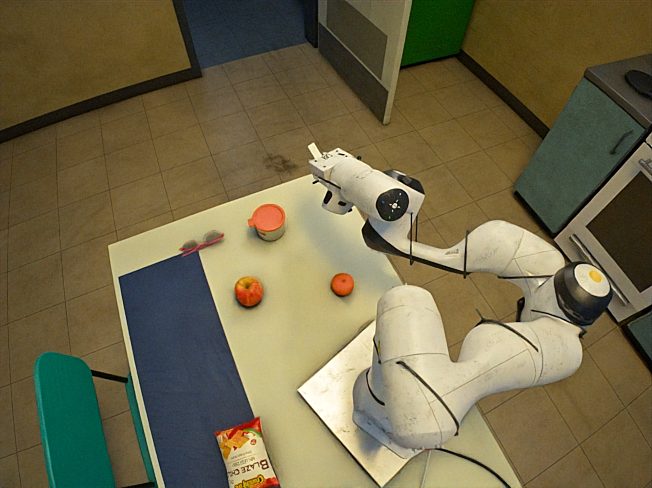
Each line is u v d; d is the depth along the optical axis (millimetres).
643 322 1520
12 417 1481
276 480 747
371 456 790
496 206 2111
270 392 878
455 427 494
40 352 1642
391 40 1970
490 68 2611
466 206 2108
